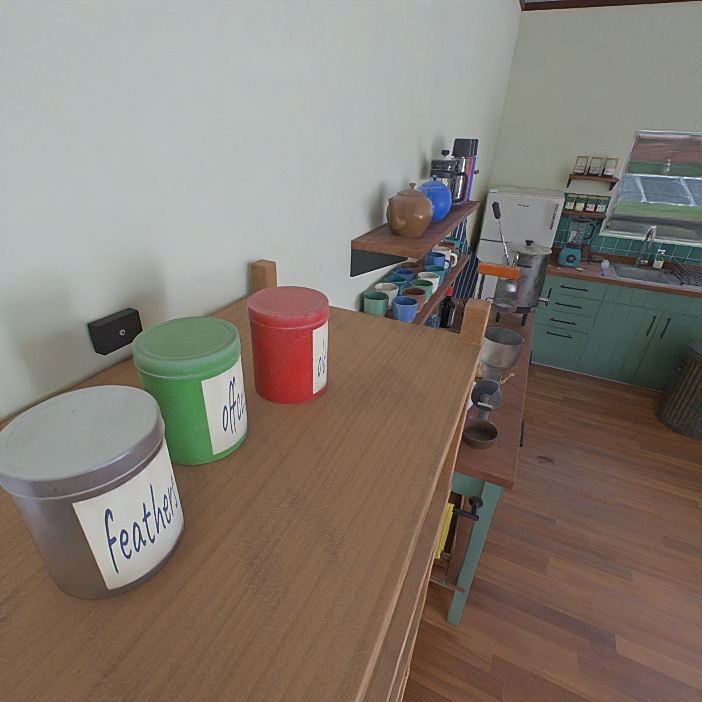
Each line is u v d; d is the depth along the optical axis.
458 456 1.332
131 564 0.262
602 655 1.633
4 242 0.393
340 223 1.067
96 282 0.488
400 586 0.287
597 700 1.501
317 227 0.958
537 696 1.504
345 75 0.913
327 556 0.298
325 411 0.451
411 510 0.338
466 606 1.781
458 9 1.594
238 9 0.589
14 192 0.391
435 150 1.768
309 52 0.770
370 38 0.981
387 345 0.596
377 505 0.341
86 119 0.435
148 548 0.267
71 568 0.248
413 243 1.147
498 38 2.517
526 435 2.818
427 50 1.374
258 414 0.442
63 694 0.221
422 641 1.651
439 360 0.562
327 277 1.071
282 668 0.236
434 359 0.564
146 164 0.512
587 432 2.873
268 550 0.301
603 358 3.394
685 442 2.820
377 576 0.286
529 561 1.982
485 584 1.871
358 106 1.006
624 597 1.844
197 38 0.537
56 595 0.266
